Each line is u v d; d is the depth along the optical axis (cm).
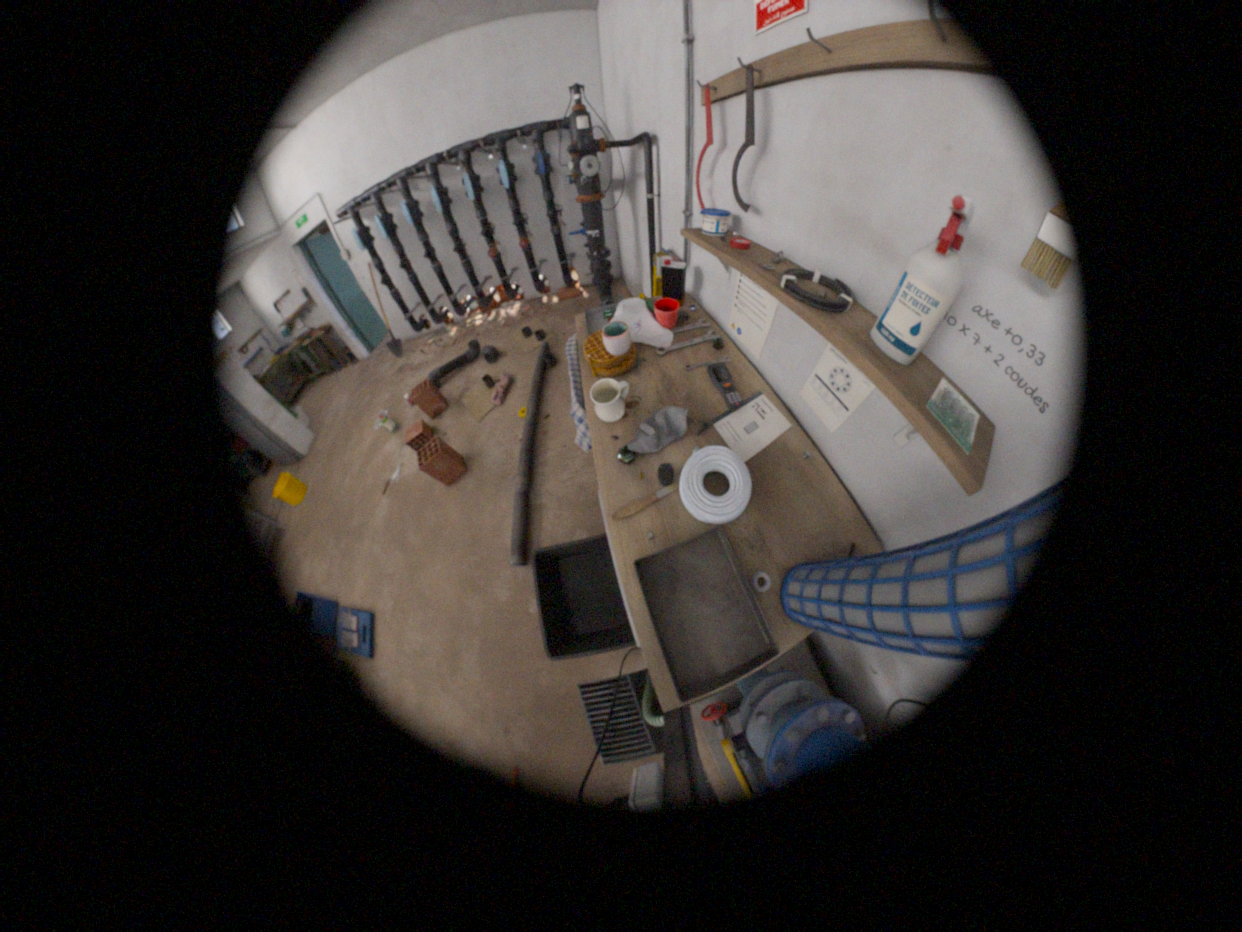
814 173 35.2
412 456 123.3
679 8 39.5
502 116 150.1
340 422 133.8
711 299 96.8
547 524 103.3
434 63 83.0
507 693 35.5
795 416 61.0
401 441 131.4
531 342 222.8
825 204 35.9
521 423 152.7
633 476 51.2
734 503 40.1
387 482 98.3
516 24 91.1
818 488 43.7
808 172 36.4
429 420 150.0
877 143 20.7
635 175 149.8
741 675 17.7
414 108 101.7
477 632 54.6
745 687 28.1
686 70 52.4
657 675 20.5
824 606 17.9
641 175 137.7
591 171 127.1
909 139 15.6
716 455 48.3
